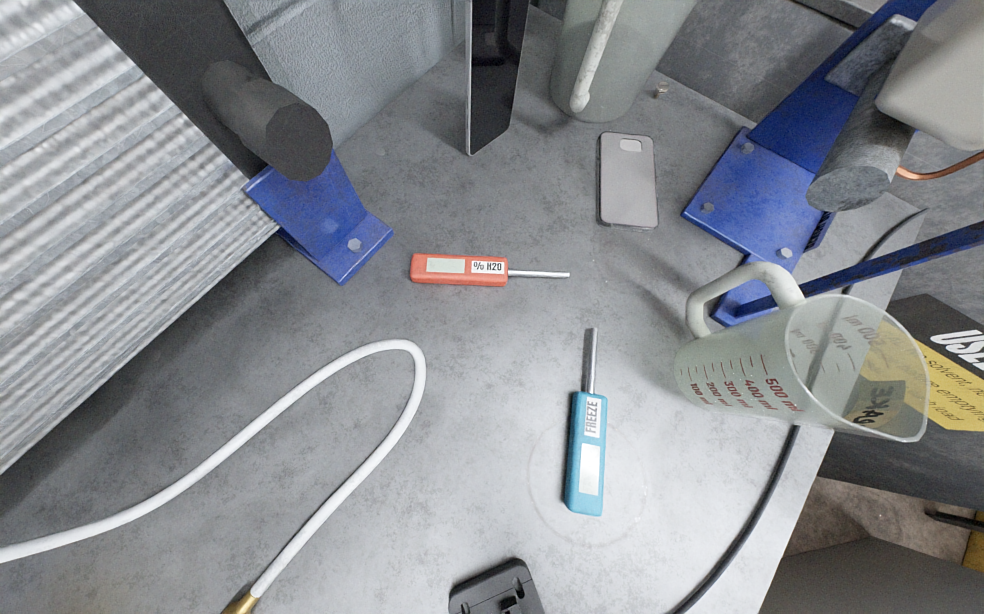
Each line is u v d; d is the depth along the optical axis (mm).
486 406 284
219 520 255
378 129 374
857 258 334
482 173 358
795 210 340
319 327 303
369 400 284
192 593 241
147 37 135
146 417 277
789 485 269
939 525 1062
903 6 241
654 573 249
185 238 207
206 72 157
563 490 265
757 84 379
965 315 425
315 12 278
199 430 274
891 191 377
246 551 249
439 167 359
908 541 1047
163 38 139
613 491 265
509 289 317
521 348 300
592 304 314
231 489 261
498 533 255
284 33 270
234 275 317
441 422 279
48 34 120
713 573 247
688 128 382
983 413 510
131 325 215
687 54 399
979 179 328
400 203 345
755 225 334
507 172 359
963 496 673
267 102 147
